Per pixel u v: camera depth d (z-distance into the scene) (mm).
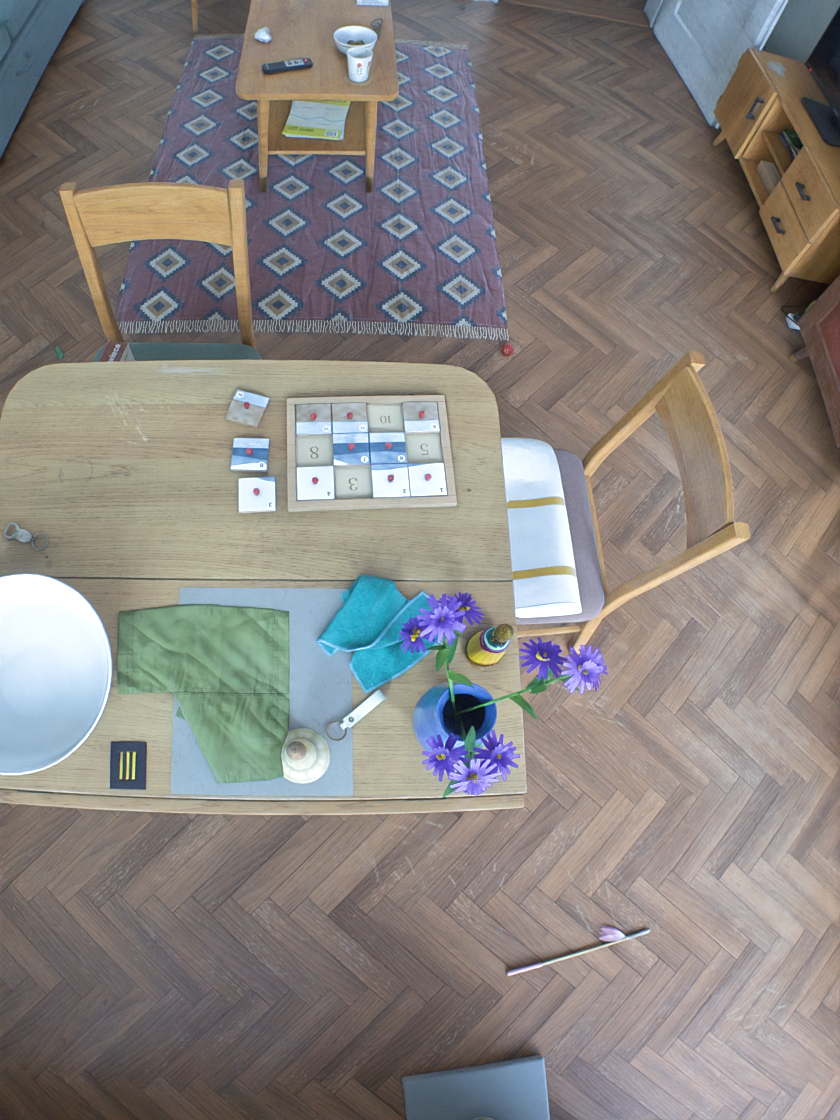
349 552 1103
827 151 2070
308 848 1628
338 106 2262
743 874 1712
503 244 2346
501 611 1099
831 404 2062
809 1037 1563
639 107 2786
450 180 2428
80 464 1100
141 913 1522
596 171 2564
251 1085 1408
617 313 2298
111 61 2560
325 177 2366
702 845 1730
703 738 1832
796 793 1804
